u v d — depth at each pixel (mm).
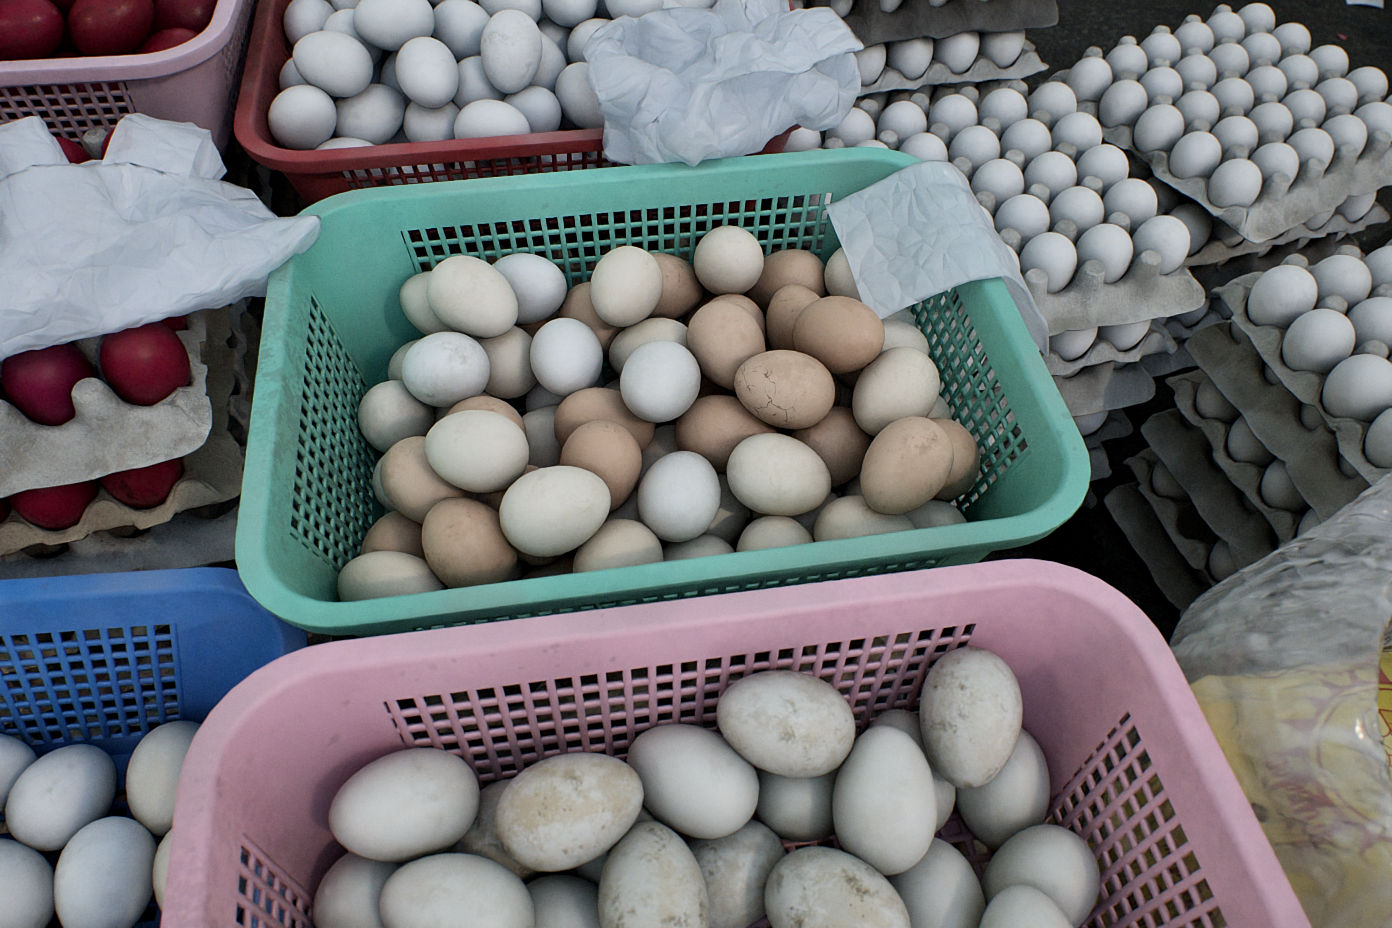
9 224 541
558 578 486
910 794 439
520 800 422
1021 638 489
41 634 702
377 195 656
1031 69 1042
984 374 613
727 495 608
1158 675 445
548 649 437
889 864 440
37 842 511
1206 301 1105
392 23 749
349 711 436
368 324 692
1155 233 829
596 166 811
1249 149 998
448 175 757
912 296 628
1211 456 939
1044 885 448
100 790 530
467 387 614
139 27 717
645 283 632
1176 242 826
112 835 507
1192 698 439
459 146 721
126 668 543
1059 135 922
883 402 586
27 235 539
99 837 505
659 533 568
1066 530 1053
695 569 491
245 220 645
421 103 750
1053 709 497
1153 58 1090
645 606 448
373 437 636
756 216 704
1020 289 648
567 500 527
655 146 677
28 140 627
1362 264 800
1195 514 978
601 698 461
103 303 561
